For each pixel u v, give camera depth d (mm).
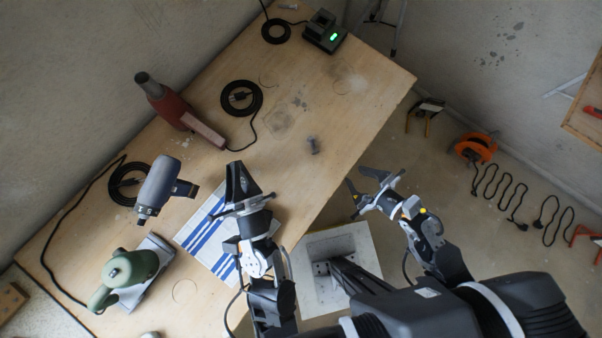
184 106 680
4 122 468
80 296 640
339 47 863
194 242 686
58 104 527
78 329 640
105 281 544
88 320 629
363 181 1579
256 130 774
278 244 697
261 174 742
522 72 1207
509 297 311
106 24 508
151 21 581
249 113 780
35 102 490
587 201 1575
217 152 751
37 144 541
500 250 1523
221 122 774
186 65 755
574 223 1589
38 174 585
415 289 363
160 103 611
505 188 1620
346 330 303
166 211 702
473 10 1127
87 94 564
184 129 746
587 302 1478
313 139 758
